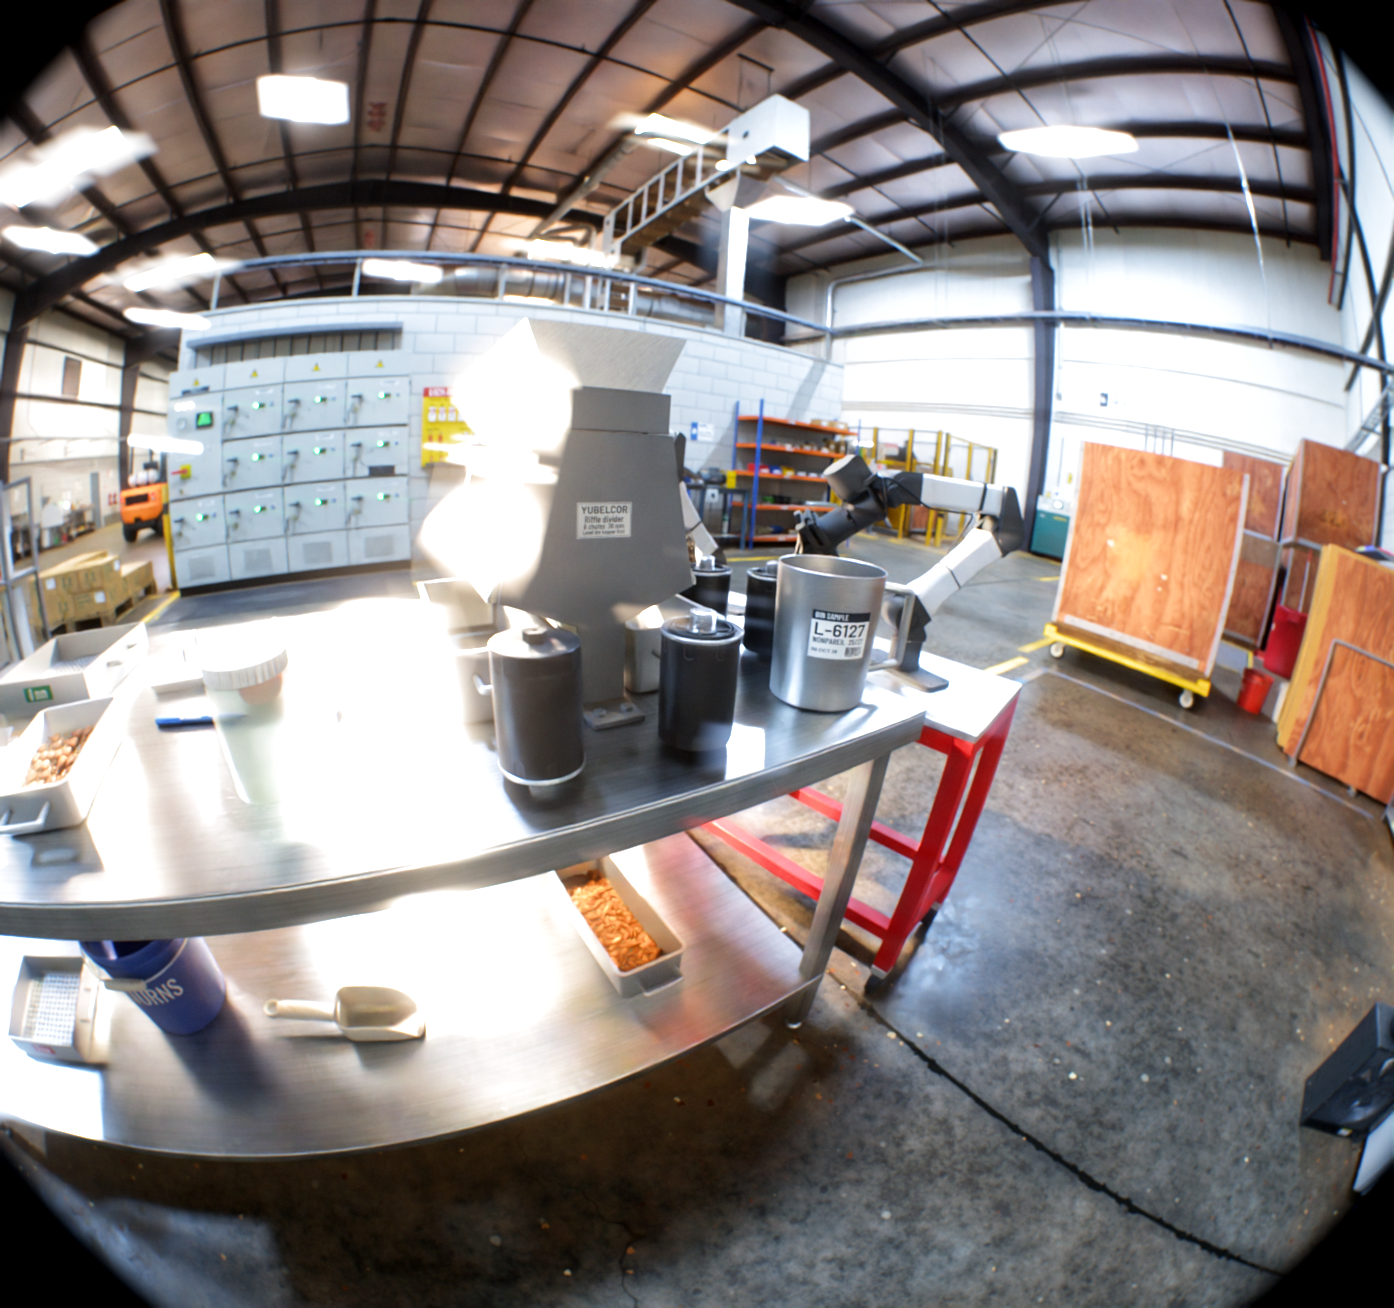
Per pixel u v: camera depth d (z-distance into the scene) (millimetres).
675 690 492
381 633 772
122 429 10941
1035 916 1155
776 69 5213
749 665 757
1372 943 505
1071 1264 259
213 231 6949
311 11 2031
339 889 303
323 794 382
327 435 3738
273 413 3383
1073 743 2113
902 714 629
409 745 480
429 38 3828
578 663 420
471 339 4511
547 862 398
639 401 517
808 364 6785
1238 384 5561
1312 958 639
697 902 1013
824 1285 362
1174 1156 375
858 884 1330
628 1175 575
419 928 842
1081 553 2975
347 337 3831
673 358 525
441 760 464
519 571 503
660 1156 617
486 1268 348
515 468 785
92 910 175
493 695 411
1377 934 517
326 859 313
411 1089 525
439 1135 468
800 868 1113
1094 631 2962
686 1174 585
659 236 8122
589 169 9133
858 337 13229
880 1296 322
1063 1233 334
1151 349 6926
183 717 426
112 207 3330
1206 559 2240
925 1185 525
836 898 755
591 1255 414
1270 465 4763
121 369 9971
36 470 5931
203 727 433
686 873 1095
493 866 371
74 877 182
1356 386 2877
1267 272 4117
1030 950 1044
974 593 5196
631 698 630
